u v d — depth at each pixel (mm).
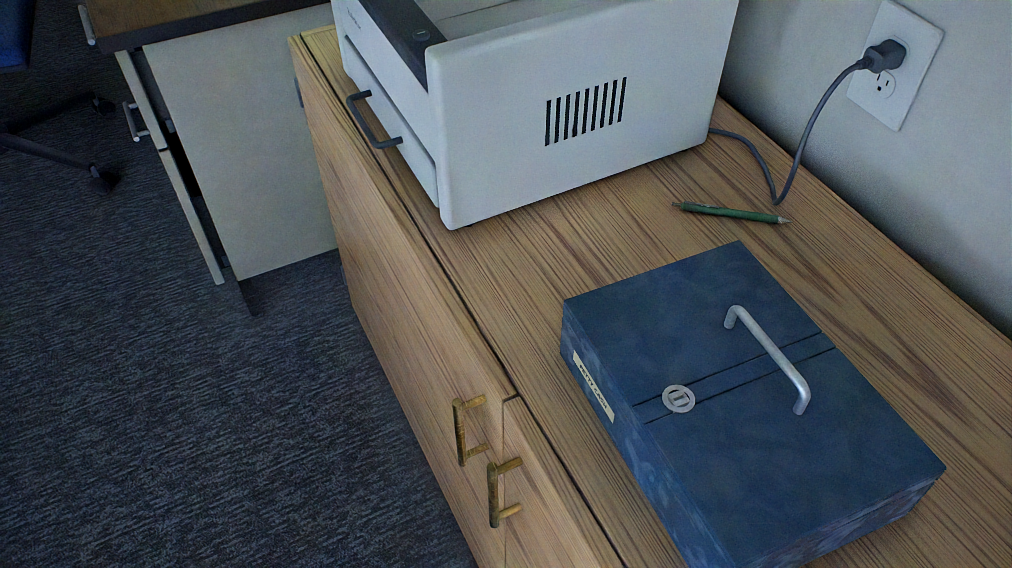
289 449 1554
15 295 1827
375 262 1178
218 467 1529
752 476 608
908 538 663
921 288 851
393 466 1529
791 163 993
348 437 1572
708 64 908
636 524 671
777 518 585
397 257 998
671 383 666
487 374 779
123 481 1510
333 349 1720
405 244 922
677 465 614
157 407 1621
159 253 1917
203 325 1766
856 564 648
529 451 728
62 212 2015
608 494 690
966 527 670
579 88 839
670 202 945
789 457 619
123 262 1897
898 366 782
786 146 1048
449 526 1446
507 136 838
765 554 569
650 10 811
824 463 616
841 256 883
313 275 1868
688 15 840
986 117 776
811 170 1021
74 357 1707
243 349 1720
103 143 2204
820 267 872
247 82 1366
